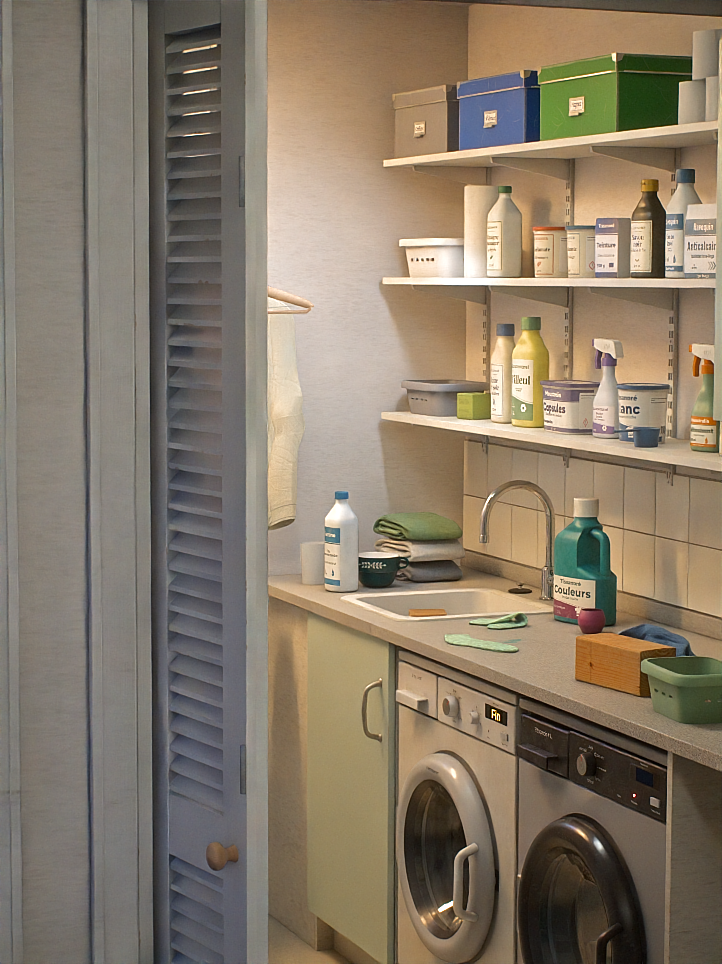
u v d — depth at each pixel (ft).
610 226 16.256
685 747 12.485
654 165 16.303
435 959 16.099
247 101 8.556
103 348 9.143
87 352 9.131
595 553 16.710
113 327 9.151
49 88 9.004
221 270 8.859
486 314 19.419
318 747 17.978
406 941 16.587
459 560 20.078
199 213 8.929
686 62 15.761
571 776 14.002
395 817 16.707
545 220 18.405
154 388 9.311
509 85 17.093
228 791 8.926
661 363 16.719
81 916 9.359
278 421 18.859
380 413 19.660
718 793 12.892
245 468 8.684
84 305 9.137
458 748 15.610
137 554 9.315
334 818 17.699
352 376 19.528
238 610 8.785
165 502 9.275
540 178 18.464
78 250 9.107
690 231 15.106
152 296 9.288
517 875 14.577
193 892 9.260
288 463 18.904
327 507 19.546
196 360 9.020
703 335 16.146
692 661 13.540
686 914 12.881
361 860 17.194
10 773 9.136
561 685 14.203
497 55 19.138
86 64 9.007
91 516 9.172
